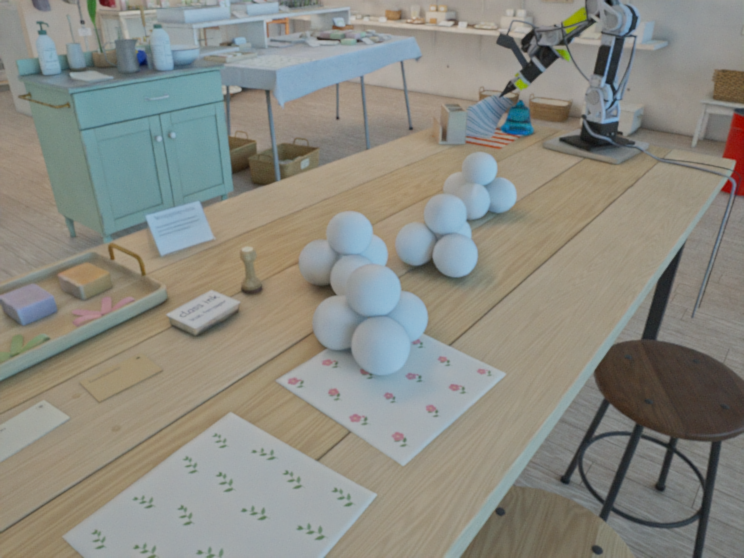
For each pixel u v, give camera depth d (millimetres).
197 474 588
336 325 739
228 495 566
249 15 3564
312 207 1236
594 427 1378
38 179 3604
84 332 787
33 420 652
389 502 561
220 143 2896
